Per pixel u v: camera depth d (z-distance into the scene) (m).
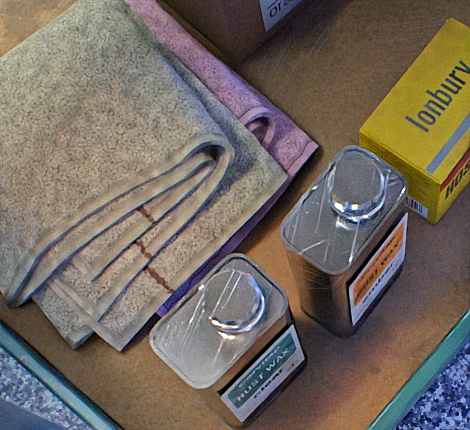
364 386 0.618
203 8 0.636
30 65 0.613
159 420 0.614
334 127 0.668
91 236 0.592
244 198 0.619
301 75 0.680
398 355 0.624
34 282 0.615
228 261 0.500
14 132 0.602
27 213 0.597
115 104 0.603
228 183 0.616
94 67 0.610
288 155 0.644
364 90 0.676
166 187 0.595
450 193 0.619
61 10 0.697
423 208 0.631
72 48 0.612
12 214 0.601
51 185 0.594
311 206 0.508
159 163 0.593
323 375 0.621
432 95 0.595
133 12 0.640
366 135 0.590
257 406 0.589
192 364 0.486
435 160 0.583
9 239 0.609
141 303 0.608
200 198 0.604
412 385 0.596
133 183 0.590
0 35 0.692
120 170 0.591
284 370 0.578
